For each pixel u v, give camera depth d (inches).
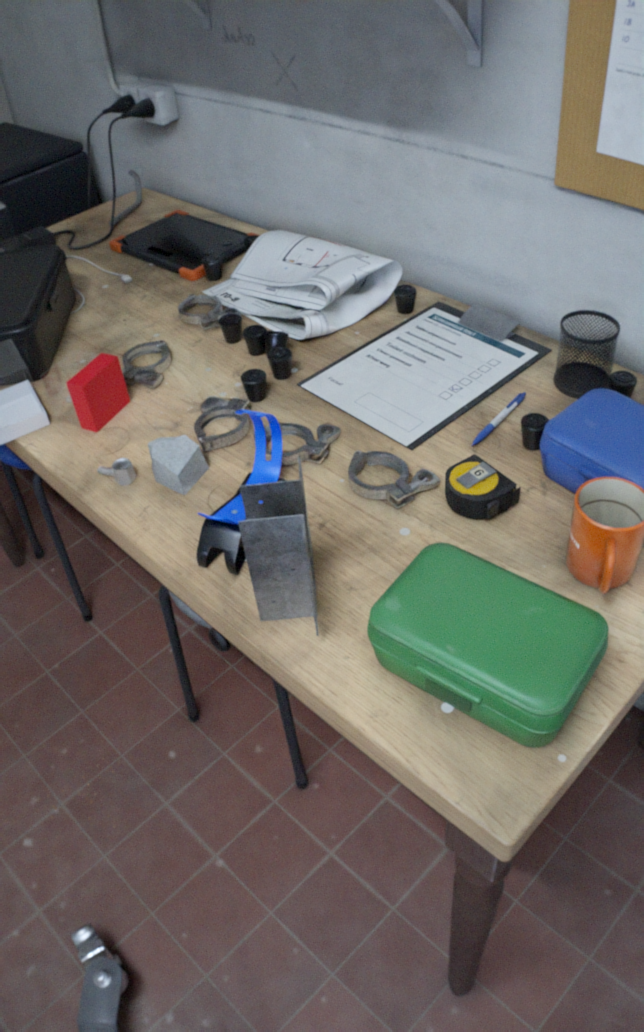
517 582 29.93
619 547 31.09
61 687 66.73
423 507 37.53
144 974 48.85
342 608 33.32
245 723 63.22
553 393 43.57
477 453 40.19
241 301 53.60
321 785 58.76
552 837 54.35
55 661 68.86
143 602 73.50
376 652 30.16
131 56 63.31
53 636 71.00
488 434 41.08
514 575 30.29
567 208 42.71
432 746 28.24
